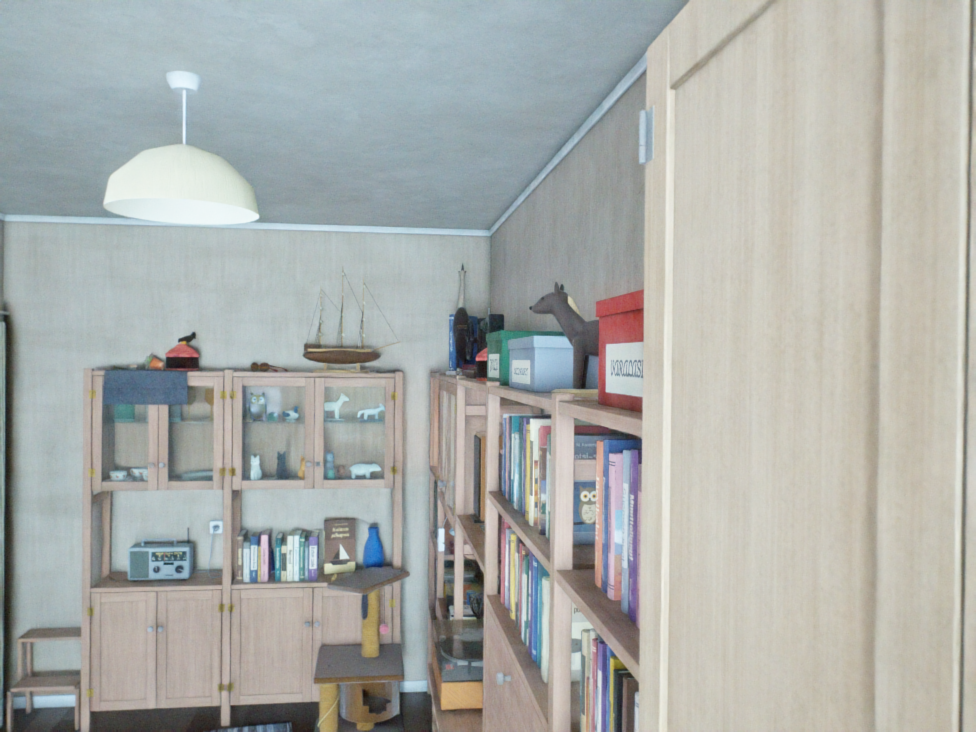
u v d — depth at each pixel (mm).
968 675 327
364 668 3816
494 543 2226
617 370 1192
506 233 4022
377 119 2487
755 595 521
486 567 2224
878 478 386
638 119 2011
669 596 672
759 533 517
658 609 680
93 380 3981
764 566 510
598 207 2365
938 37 348
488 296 4563
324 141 2744
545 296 1652
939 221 346
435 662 2846
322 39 1871
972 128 327
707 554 597
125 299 4310
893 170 377
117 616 4010
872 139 403
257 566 4133
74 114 2471
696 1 613
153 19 1771
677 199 663
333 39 1871
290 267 4420
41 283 4255
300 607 4125
